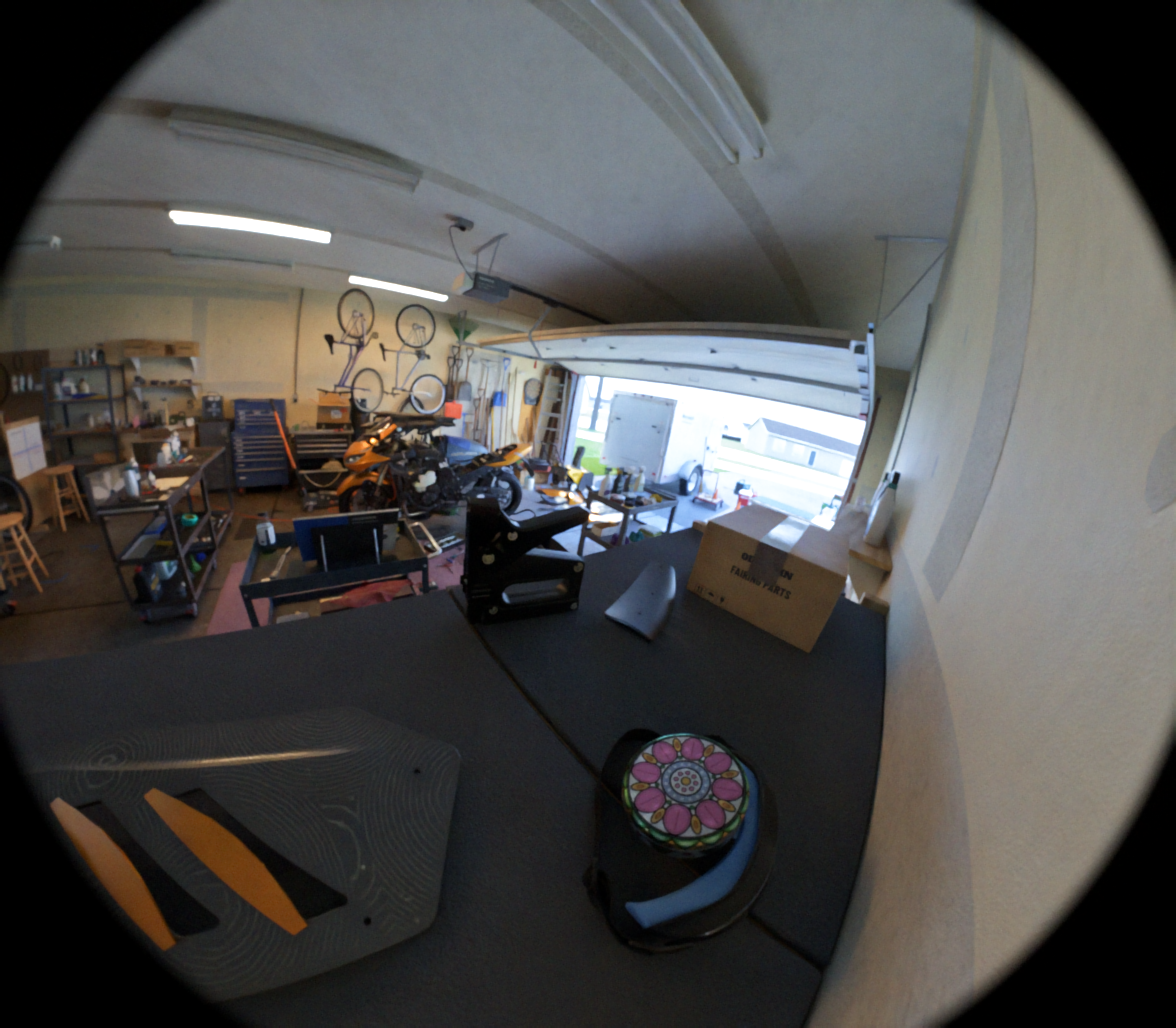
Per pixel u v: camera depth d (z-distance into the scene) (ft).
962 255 1.814
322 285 10.038
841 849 0.527
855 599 3.993
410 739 0.683
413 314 13.918
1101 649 0.189
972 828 0.264
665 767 0.633
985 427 1.017
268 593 2.950
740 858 0.447
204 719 0.525
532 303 12.026
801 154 2.484
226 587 5.509
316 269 8.209
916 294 4.213
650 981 0.297
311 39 1.146
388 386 14.433
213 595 5.139
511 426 19.429
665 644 1.378
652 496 9.831
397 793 0.548
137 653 0.555
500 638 1.241
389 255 7.531
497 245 6.517
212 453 6.589
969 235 1.526
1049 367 0.503
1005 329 0.862
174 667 0.599
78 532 4.356
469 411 17.876
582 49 1.736
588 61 1.879
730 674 1.229
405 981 0.236
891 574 2.260
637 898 0.460
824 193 2.974
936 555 1.278
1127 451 0.208
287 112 1.996
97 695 0.368
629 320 12.405
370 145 3.042
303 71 1.491
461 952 0.312
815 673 1.257
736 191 3.578
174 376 7.669
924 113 1.256
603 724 0.937
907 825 0.439
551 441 22.309
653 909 0.386
